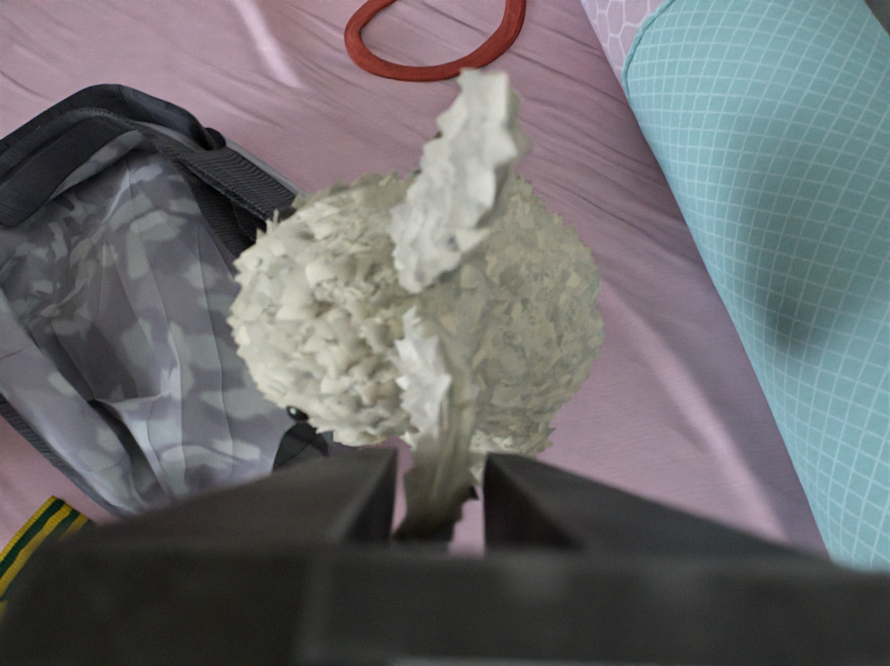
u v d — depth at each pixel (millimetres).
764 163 401
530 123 558
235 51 579
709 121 432
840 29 415
